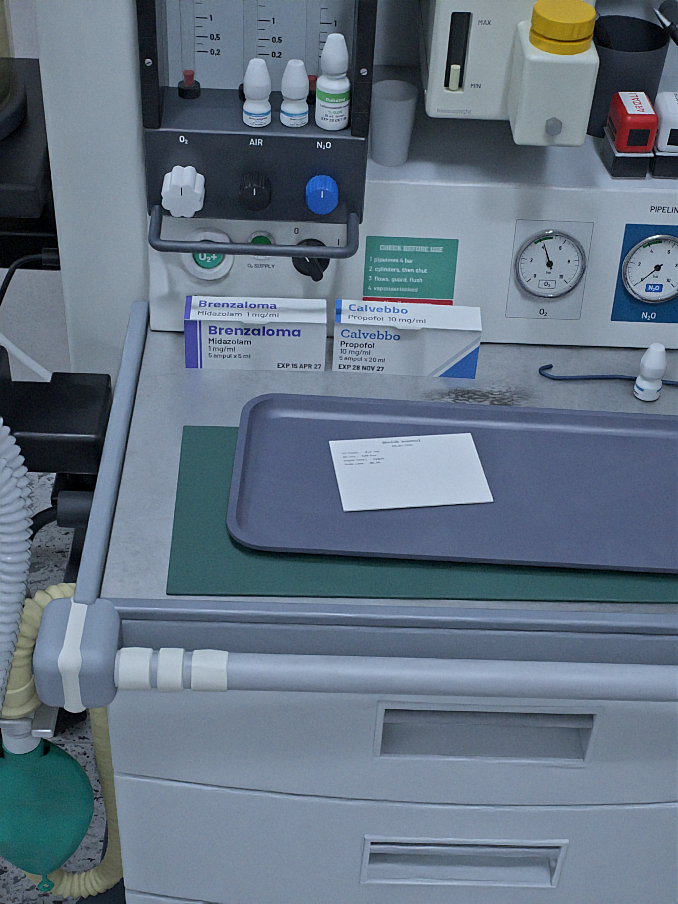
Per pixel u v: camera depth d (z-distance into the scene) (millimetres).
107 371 1152
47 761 1054
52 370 2073
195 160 984
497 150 1074
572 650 878
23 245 1146
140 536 908
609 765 984
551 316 1084
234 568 885
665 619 867
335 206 988
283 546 883
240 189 982
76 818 1110
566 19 884
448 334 1033
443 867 1090
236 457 948
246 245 986
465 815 1019
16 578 903
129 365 1032
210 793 1020
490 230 1047
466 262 1060
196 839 1061
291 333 1033
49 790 1076
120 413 987
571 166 1059
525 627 864
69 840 1124
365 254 1056
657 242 1053
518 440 995
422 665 841
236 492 921
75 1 944
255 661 837
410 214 1040
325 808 1019
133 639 869
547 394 1048
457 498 940
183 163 986
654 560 906
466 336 1033
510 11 932
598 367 1079
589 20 886
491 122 1110
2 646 915
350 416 1005
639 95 1037
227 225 1043
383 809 1016
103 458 949
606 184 1040
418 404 1004
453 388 1049
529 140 933
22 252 1151
